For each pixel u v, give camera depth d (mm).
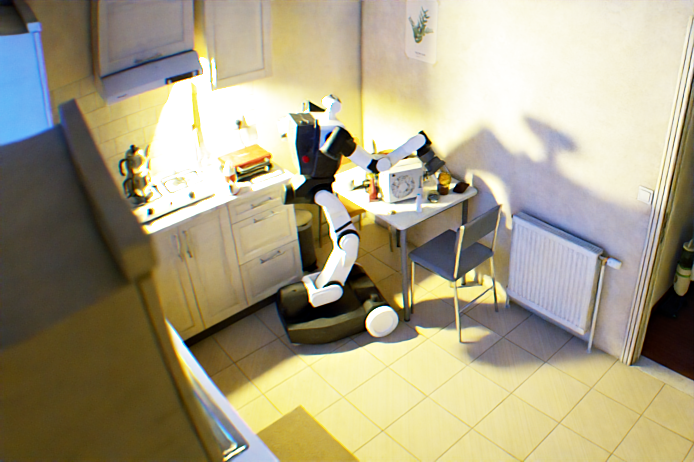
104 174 466
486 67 3255
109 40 1976
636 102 2803
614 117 2898
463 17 3233
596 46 2824
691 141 3343
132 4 2029
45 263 362
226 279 2899
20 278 334
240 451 1459
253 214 2958
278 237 3173
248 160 2953
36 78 1225
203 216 2657
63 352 317
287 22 3237
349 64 3797
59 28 1830
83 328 337
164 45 2298
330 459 2416
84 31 1991
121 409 383
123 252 373
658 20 2603
